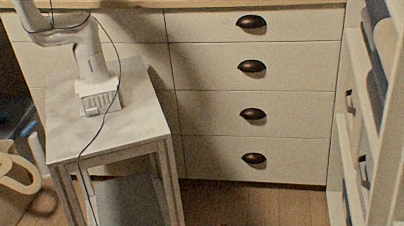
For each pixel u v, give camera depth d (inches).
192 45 63.74
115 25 63.70
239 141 72.86
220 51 63.65
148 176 70.42
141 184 69.17
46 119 53.31
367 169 47.43
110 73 54.68
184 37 63.18
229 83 66.58
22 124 85.65
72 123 52.24
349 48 54.01
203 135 73.36
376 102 41.57
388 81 36.90
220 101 68.74
